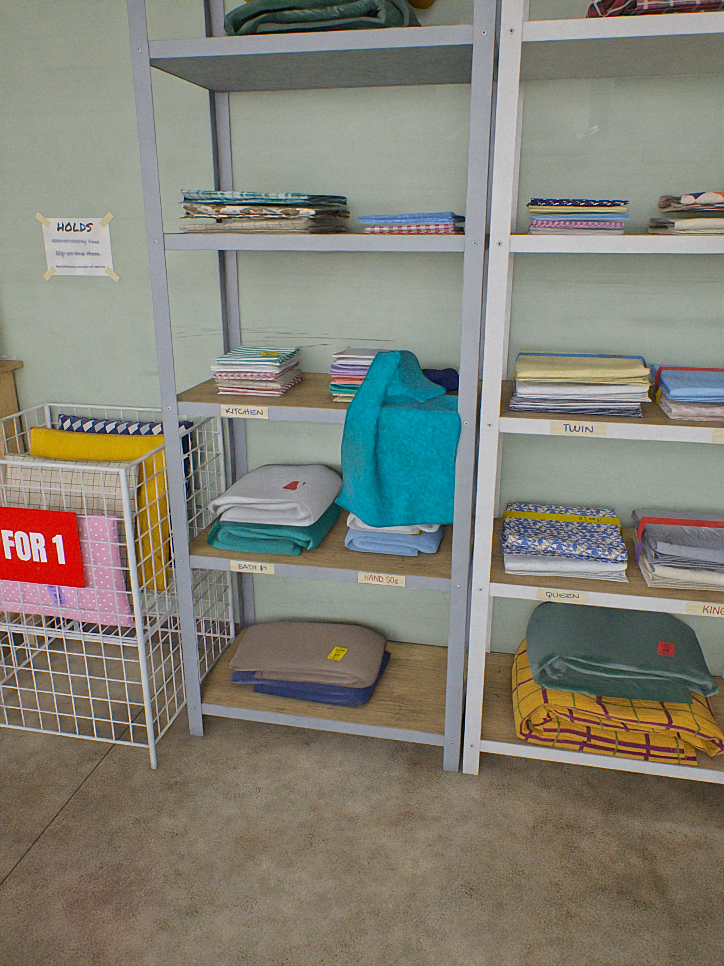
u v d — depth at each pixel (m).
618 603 1.669
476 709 1.824
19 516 1.743
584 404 1.601
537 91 1.761
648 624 1.958
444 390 1.709
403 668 2.152
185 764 1.919
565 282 1.878
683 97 1.705
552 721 1.851
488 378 1.570
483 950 1.427
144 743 1.997
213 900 1.532
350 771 1.895
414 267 1.942
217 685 2.072
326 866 1.614
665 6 1.344
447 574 1.757
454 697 1.826
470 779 1.867
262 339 2.086
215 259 2.042
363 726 1.911
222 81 1.763
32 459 1.969
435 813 1.759
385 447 1.674
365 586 2.260
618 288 1.858
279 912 1.506
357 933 1.461
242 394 1.806
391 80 1.750
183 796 1.811
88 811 1.765
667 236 1.421
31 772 1.890
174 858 1.634
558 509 1.949
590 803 1.790
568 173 1.801
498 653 2.229
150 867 1.611
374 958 1.411
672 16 1.312
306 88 1.852
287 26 1.500
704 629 2.085
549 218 1.530
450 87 1.795
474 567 1.709
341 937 1.453
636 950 1.427
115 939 1.448
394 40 1.413
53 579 1.779
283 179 1.940
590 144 1.772
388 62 1.557
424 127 1.834
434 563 1.814
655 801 1.796
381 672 2.097
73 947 1.432
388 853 1.647
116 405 2.242
